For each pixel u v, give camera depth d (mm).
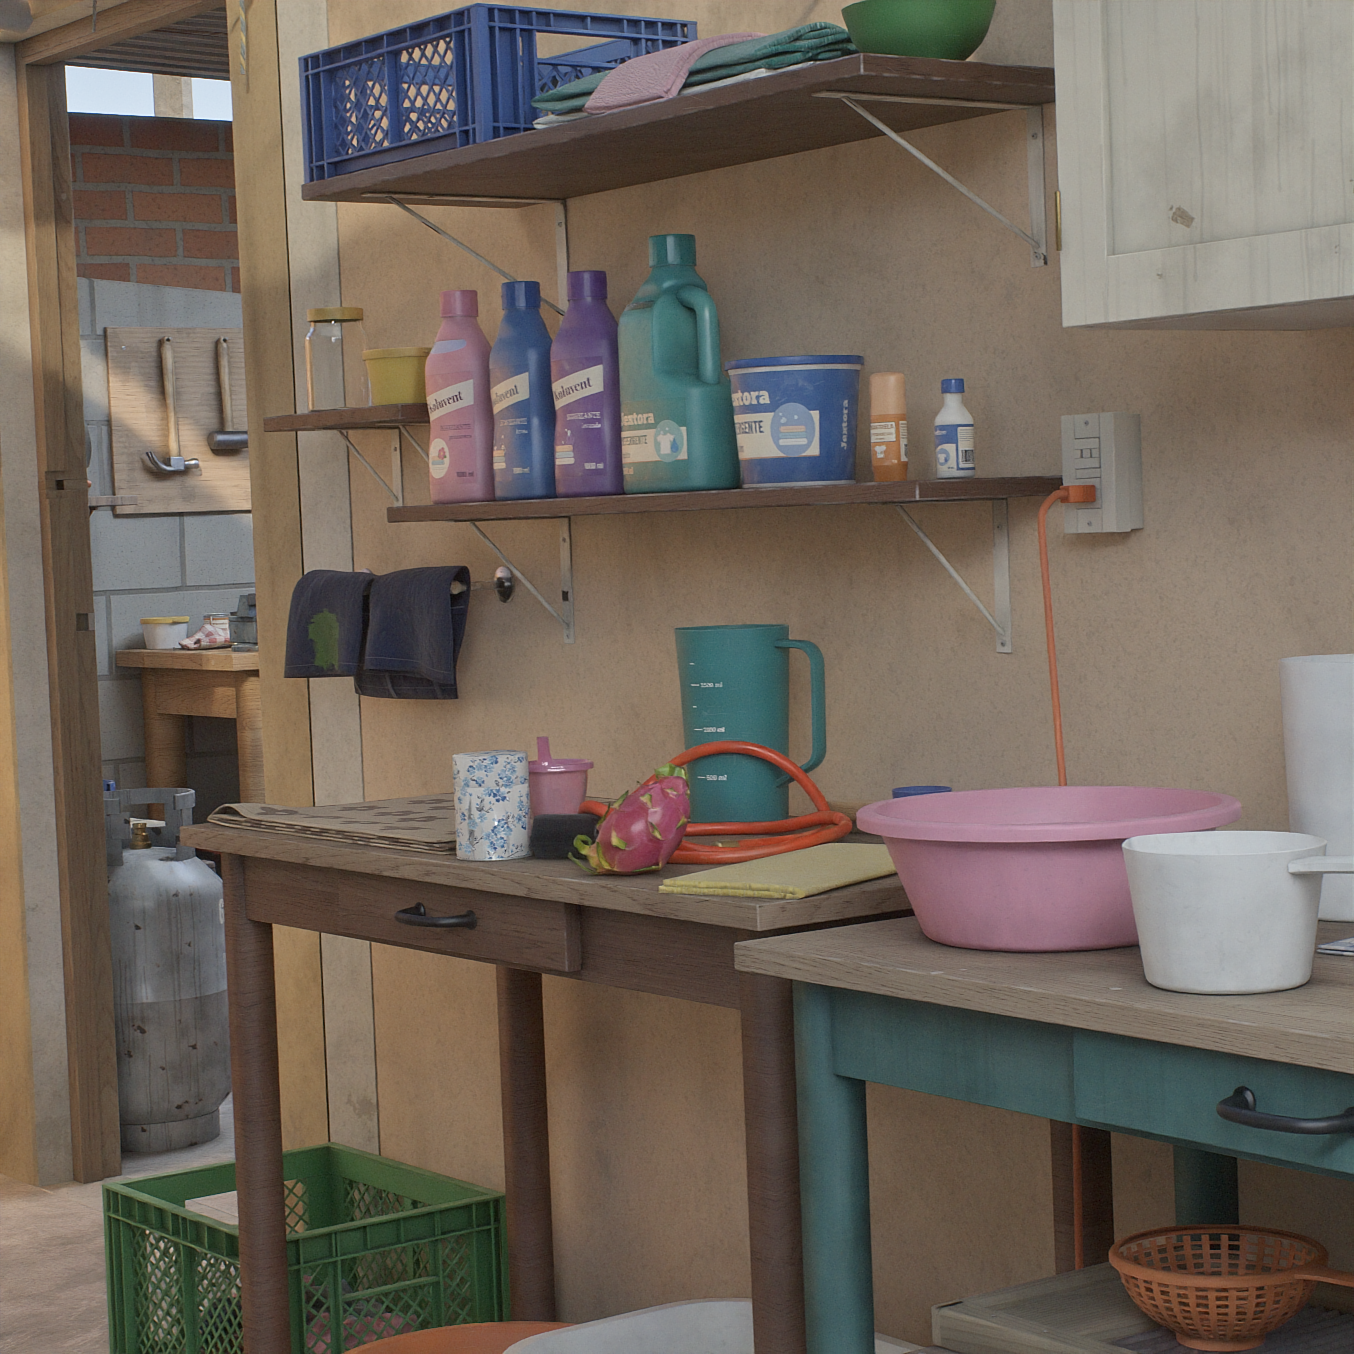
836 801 3119
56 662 5077
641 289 3267
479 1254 3814
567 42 3590
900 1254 3224
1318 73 2265
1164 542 2832
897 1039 2390
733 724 3159
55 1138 5137
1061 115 2482
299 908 3340
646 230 3483
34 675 5095
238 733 6562
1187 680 2819
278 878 3376
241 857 3444
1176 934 2138
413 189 3445
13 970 5136
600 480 3370
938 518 3094
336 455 4111
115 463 6895
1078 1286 2615
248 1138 3464
